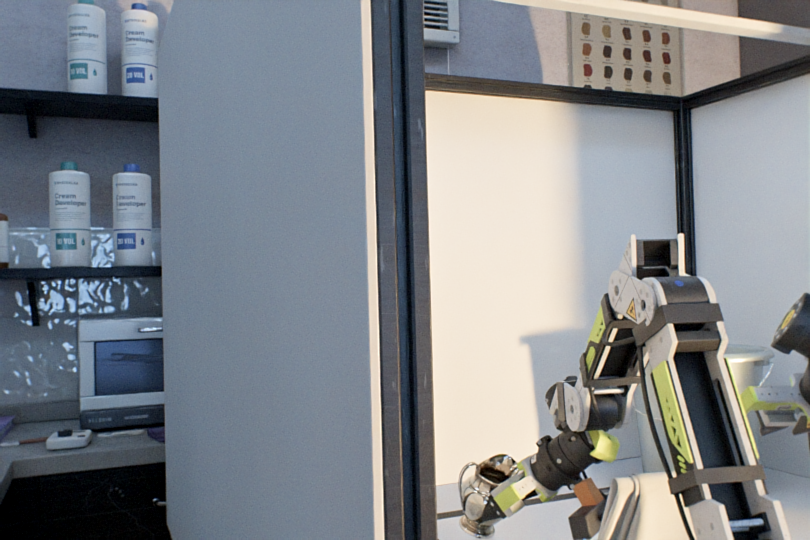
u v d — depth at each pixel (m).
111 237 1.852
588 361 0.925
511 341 1.648
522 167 1.673
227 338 0.758
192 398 1.010
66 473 1.413
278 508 0.569
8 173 1.775
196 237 0.951
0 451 1.440
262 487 0.619
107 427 1.611
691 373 0.774
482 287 1.624
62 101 1.671
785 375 1.597
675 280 0.773
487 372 1.623
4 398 1.754
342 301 0.421
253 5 0.622
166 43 1.237
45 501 1.382
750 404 0.914
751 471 0.699
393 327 0.390
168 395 1.296
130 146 1.878
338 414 0.431
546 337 1.684
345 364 0.418
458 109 1.615
